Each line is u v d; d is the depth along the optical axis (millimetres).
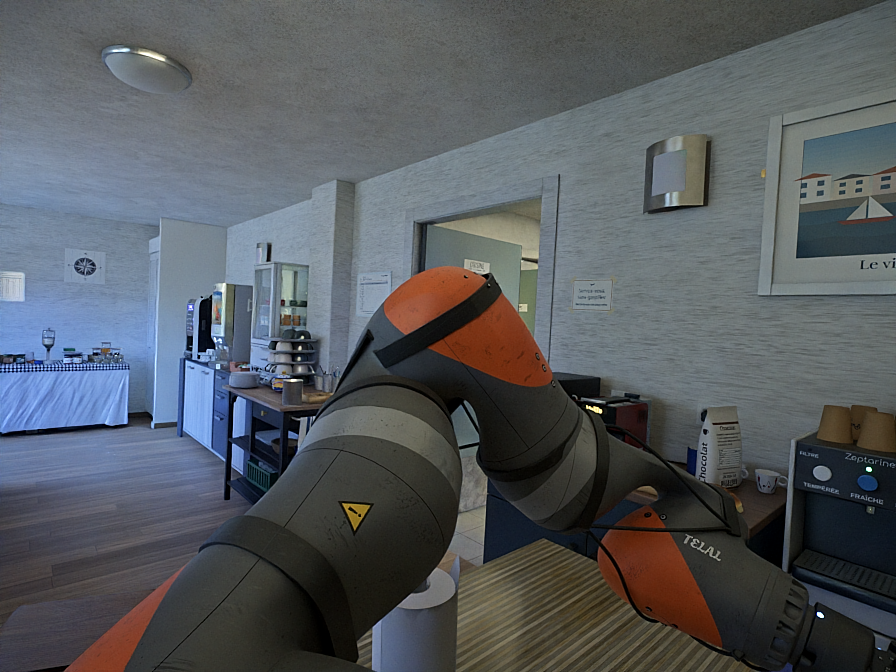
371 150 3020
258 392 3325
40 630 1555
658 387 1979
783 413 1657
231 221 5614
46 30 1874
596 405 1712
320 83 2187
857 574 1259
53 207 5326
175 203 4813
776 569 516
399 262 3328
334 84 2190
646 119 2039
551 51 1841
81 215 5702
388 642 716
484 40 1792
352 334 3769
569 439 505
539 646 989
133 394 6148
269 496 310
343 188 3718
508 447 503
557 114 2376
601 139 2194
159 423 5660
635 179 2070
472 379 487
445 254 3326
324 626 275
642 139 2050
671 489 585
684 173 1830
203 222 5768
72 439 5009
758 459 1709
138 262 6107
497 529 1938
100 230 5831
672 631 1061
